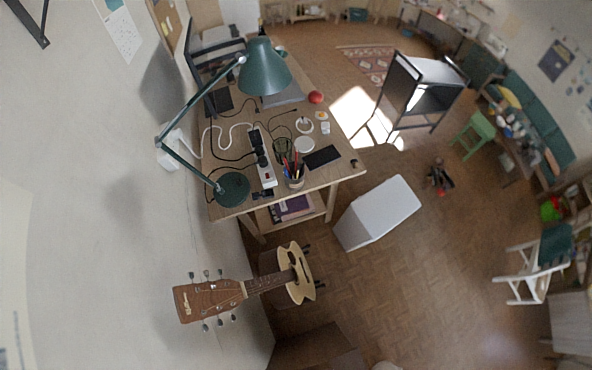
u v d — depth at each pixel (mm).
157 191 458
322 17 2970
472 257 1234
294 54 2389
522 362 604
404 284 1204
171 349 263
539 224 1264
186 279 455
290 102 907
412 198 881
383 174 1573
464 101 2073
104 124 274
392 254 1301
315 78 2121
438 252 1282
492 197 1454
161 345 245
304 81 987
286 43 2559
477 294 1093
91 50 200
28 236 77
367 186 1530
